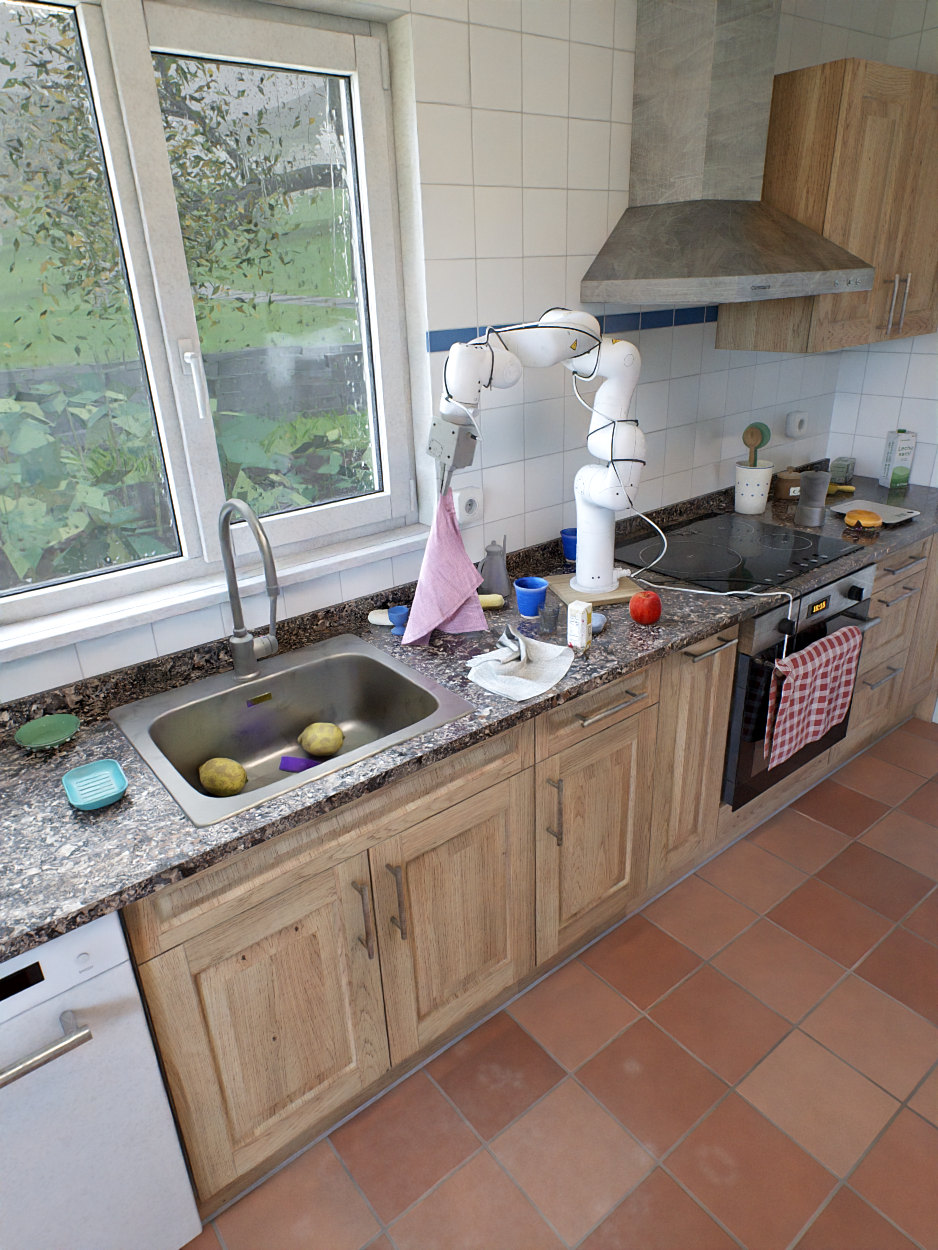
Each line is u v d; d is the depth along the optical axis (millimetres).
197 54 1483
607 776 1851
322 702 1788
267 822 1240
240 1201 1594
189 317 1594
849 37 2490
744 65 1920
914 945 2117
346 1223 1549
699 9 1843
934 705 3085
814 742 2403
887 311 2481
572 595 2018
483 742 1549
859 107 2089
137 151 1456
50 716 1525
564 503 2325
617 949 2138
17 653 1486
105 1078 1219
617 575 2058
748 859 2441
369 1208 1572
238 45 1508
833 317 2320
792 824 2585
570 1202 1568
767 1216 1534
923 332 2663
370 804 1421
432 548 1716
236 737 1678
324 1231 1538
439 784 1514
